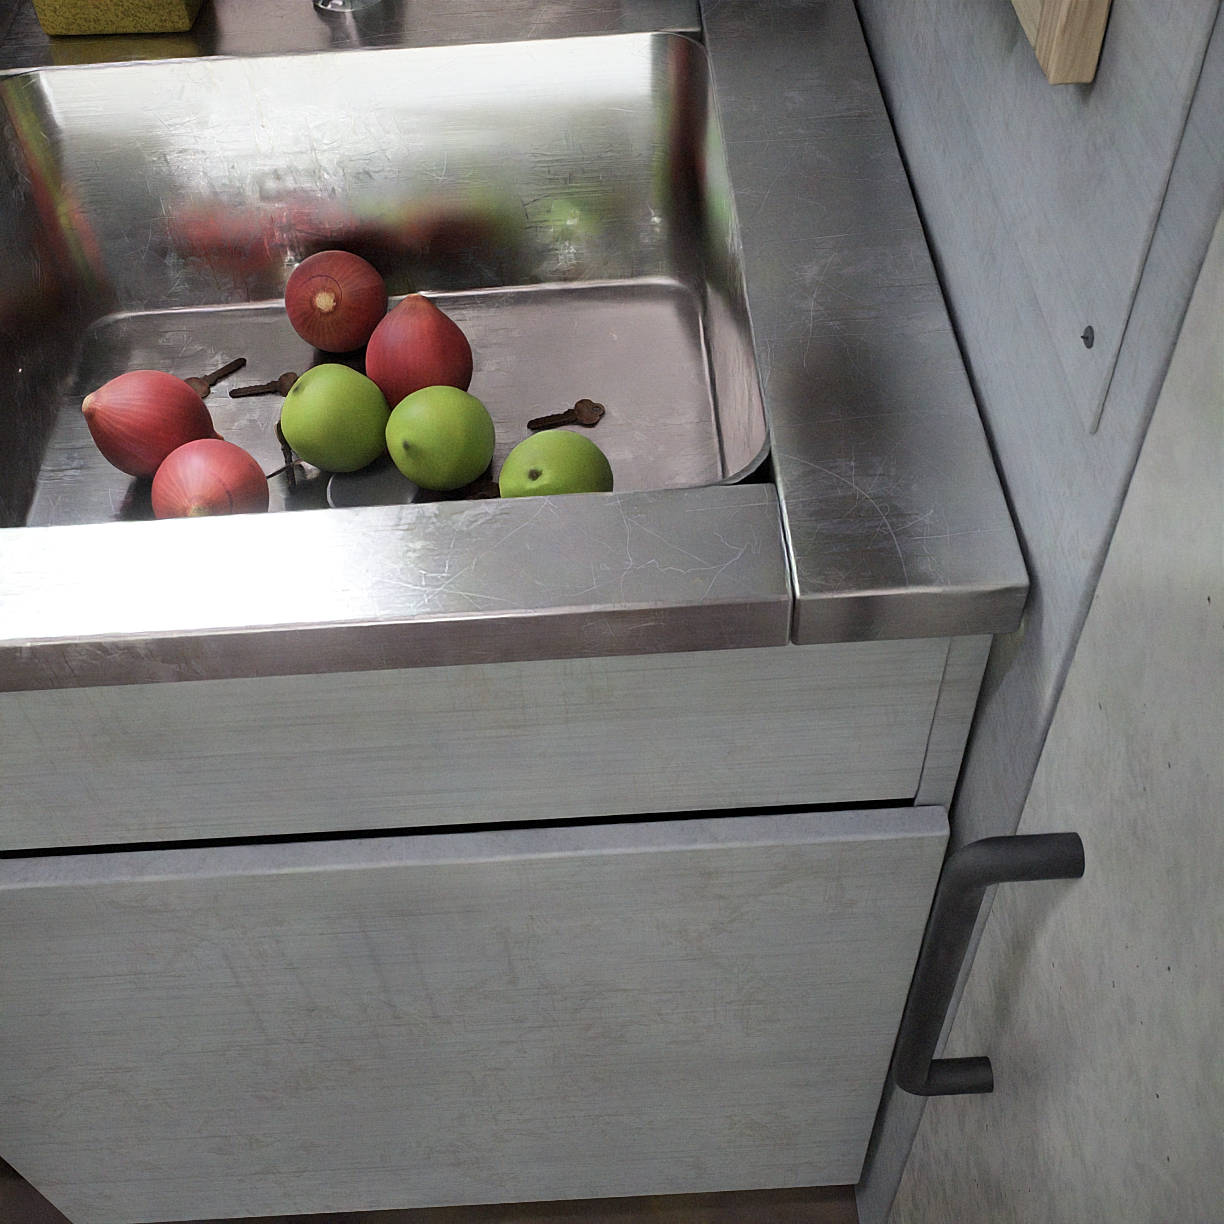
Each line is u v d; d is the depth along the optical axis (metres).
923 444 0.652
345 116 0.943
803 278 0.735
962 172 0.691
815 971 0.880
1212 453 0.409
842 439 0.656
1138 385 0.477
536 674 0.672
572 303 1.042
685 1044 0.957
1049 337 0.570
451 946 0.836
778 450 0.654
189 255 1.022
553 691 0.682
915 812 0.768
